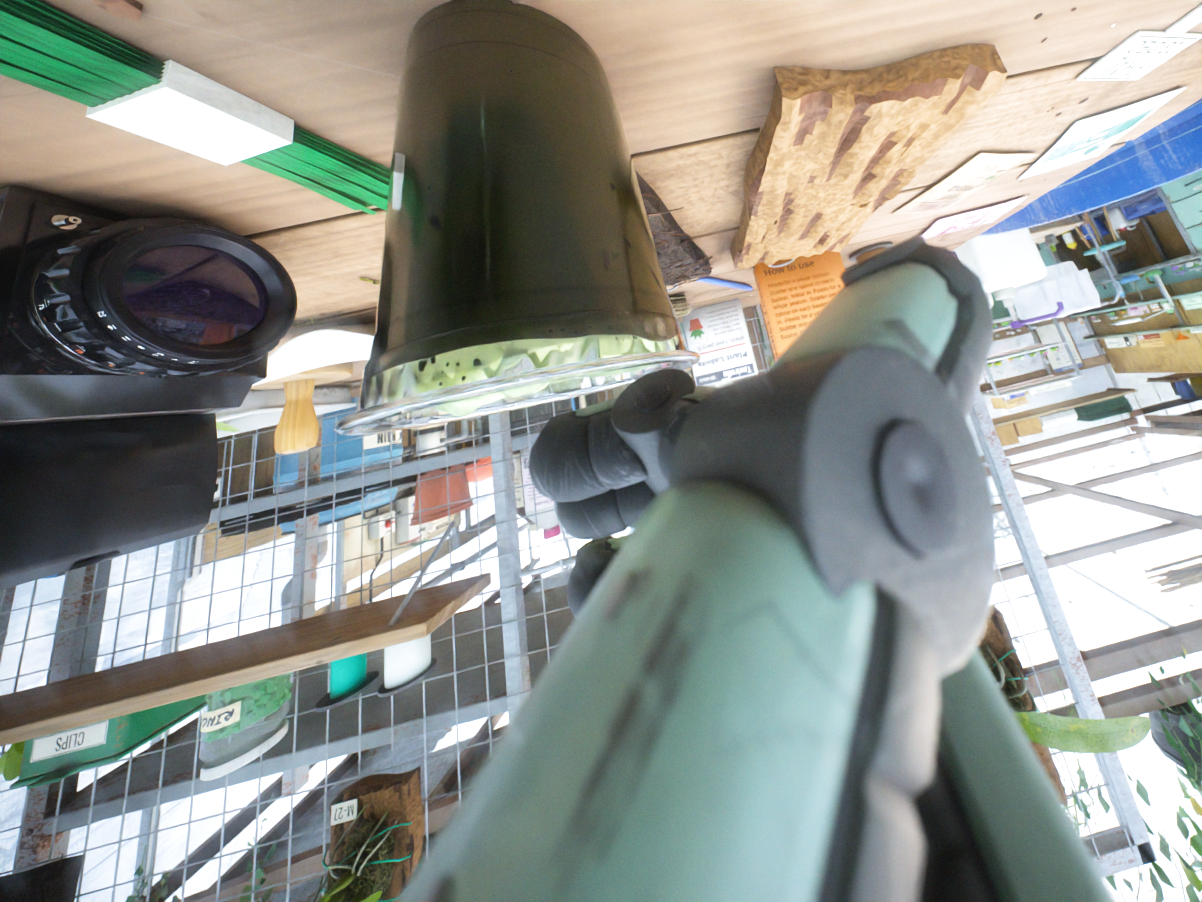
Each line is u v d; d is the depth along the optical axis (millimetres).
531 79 113
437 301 87
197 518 175
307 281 268
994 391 4296
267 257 198
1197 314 3775
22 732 476
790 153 214
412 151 103
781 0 145
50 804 622
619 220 115
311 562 1037
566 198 104
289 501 725
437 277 89
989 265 959
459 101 105
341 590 2373
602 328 94
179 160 152
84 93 114
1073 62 231
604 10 133
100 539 149
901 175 279
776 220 303
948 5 165
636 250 116
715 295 600
